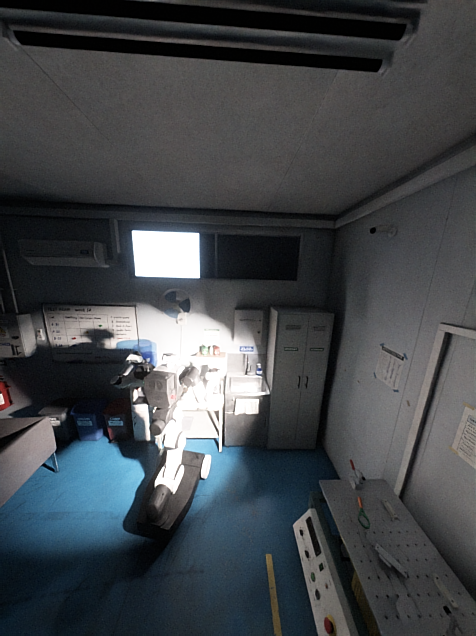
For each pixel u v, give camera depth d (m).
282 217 2.099
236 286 2.249
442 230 1.036
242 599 1.197
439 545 1.012
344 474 1.869
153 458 2.089
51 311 2.228
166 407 1.405
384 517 1.063
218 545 1.433
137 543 1.430
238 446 2.269
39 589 1.211
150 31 0.524
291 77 0.671
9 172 1.398
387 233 1.412
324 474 1.977
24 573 1.272
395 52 0.587
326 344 1.962
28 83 0.723
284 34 0.521
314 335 1.936
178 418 1.586
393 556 0.913
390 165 1.165
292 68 0.642
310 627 1.109
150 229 2.086
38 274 2.146
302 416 2.146
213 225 2.094
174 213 2.055
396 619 0.744
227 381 2.270
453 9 0.491
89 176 1.420
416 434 1.128
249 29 0.513
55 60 0.640
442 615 0.756
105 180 1.474
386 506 1.105
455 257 0.972
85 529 1.498
